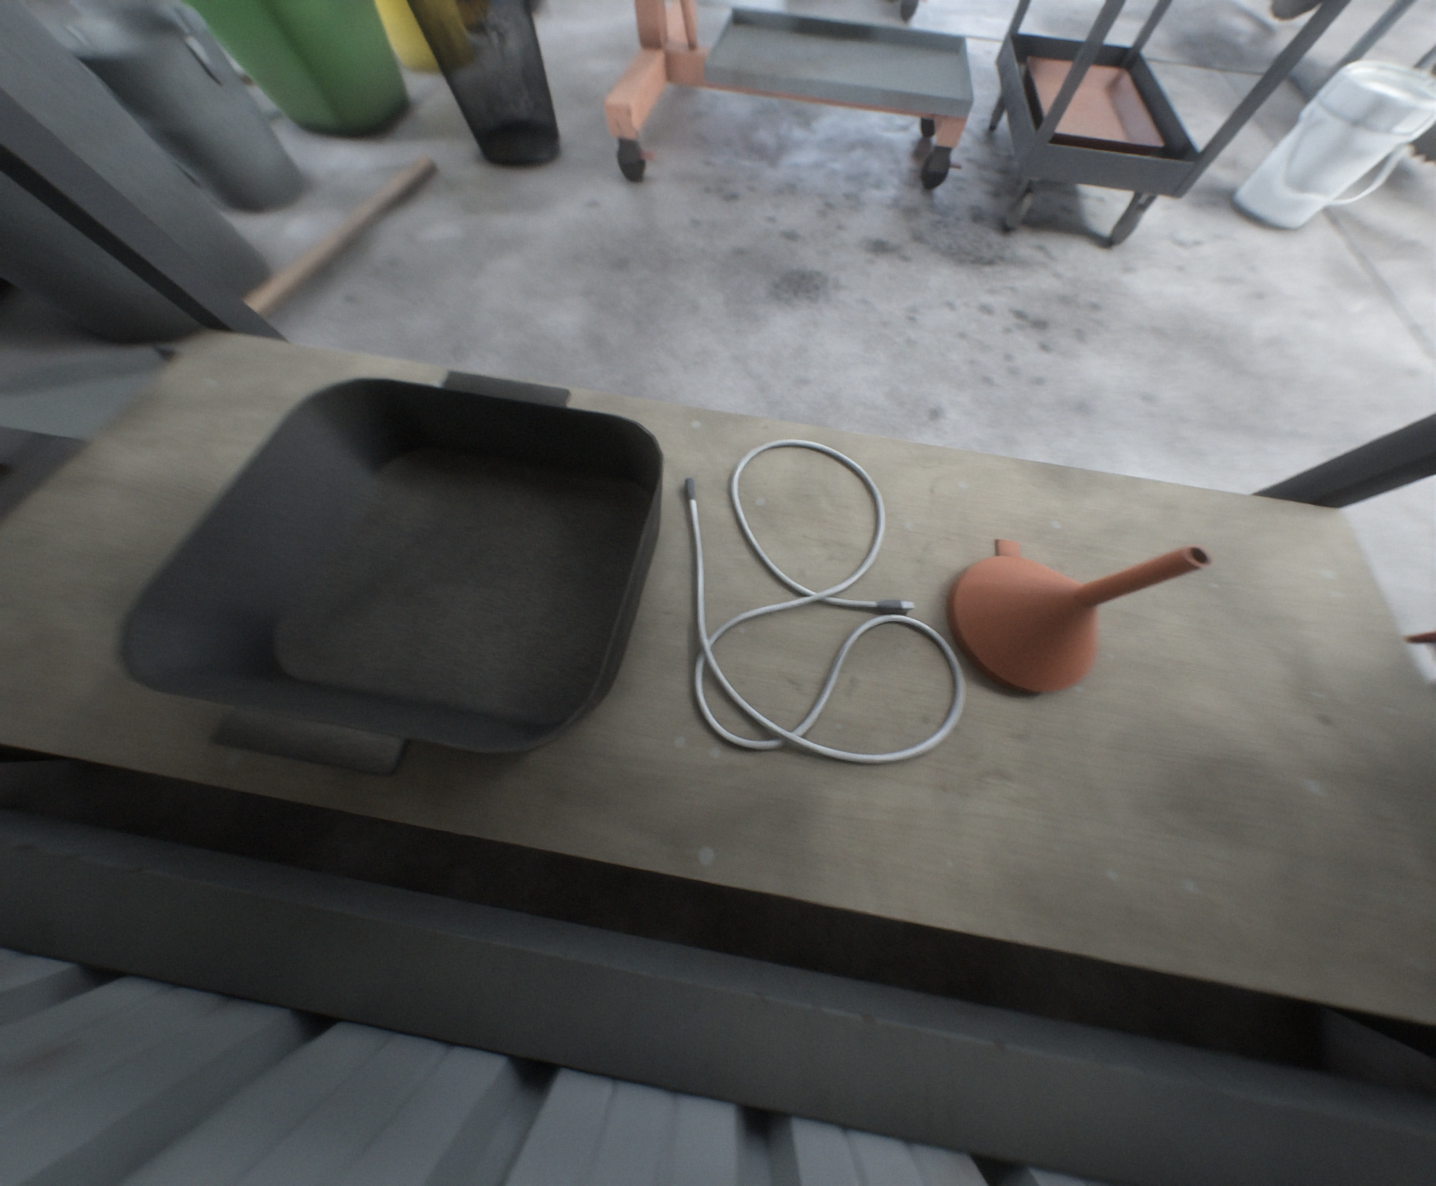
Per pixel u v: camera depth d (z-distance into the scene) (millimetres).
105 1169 212
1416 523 737
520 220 1001
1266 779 378
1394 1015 314
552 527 450
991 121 1272
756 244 999
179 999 298
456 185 1051
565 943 339
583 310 878
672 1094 297
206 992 308
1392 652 434
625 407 528
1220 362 892
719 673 388
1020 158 959
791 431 523
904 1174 268
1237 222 1129
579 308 880
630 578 327
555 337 842
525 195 1045
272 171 939
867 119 1290
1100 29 750
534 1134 251
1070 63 1131
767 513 473
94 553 421
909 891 333
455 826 339
